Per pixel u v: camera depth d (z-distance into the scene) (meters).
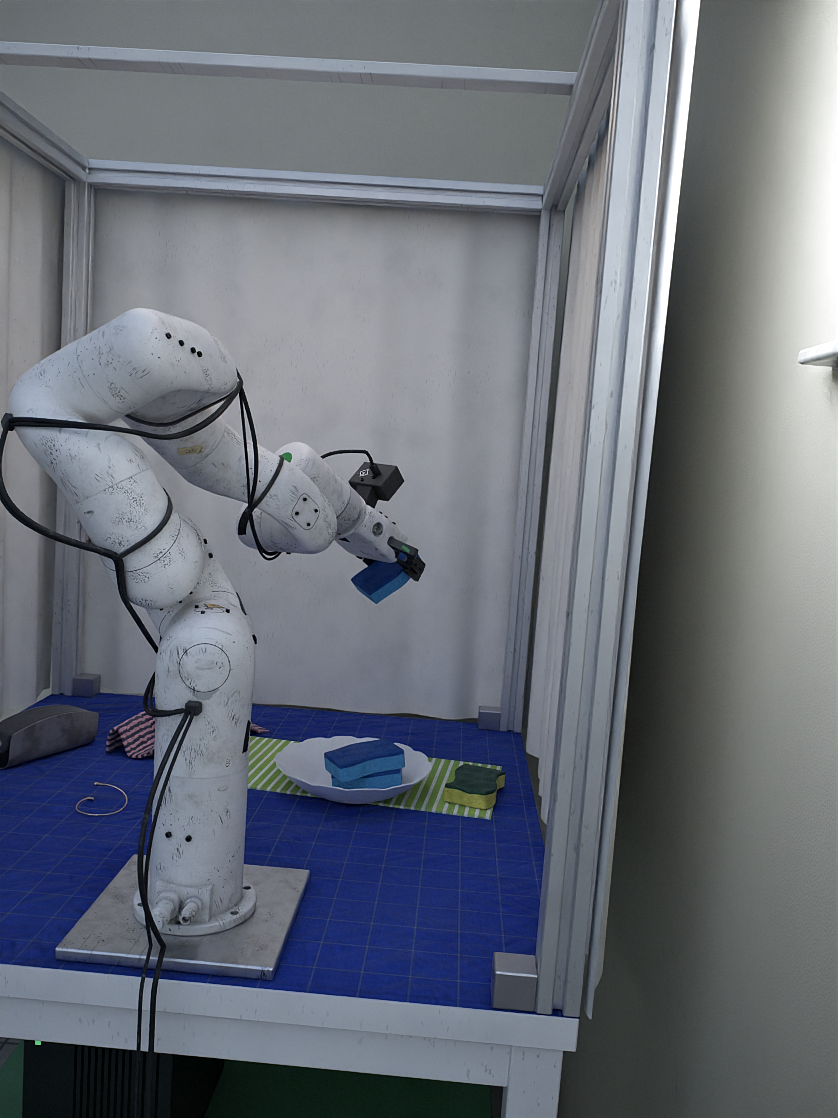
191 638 0.878
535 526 1.656
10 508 0.826
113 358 0.869
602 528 0.794
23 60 1.210
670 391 1.271
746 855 0.851
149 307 1.713
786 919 0.750
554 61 1.838
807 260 0.808
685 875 1.037
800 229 0.830
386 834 1.205
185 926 0.900
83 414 0.901
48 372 0.891
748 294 0.964
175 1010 0.851
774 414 0.862
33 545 1.627
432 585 1.735
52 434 0.853
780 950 0.758
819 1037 0.676
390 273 1.678
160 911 0.877
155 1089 1.319
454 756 1.539
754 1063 0.795
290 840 1.166
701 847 0.986
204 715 0.890
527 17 1.831
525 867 1.136
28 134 1.411
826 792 0.693
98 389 0.883
